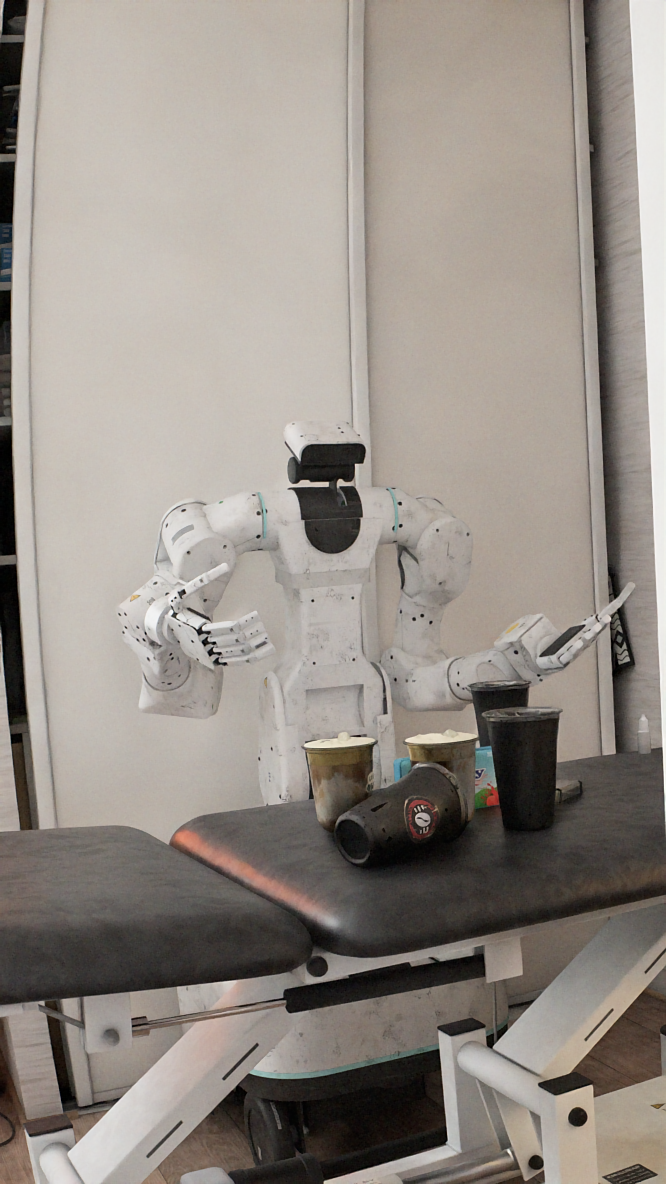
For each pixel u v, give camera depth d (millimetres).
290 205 2532
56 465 2347
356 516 2168
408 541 2258
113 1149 1420
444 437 2835
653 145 328
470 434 2868
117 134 2308
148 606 1841
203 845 1644
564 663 1971
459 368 2834
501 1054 1807
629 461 3051
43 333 2295
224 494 2542
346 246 2612
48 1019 2544
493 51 2771
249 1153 2316
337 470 2163
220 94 2410
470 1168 1790
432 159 2730
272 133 2485
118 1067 2542
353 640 2223
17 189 2208
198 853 1639
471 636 2928
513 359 2904
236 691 2605
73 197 2283
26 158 2206
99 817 2475
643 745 2128
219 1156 2301
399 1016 2161
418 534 2253
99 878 1301
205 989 2269
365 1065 2133
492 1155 1823
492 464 2907
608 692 3130
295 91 2496
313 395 2618
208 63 2384
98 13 2235
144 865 1387
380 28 2614
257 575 2601
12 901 1168
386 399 2749
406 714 2863
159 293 2411
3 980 1044
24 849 1445
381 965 1339
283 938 1212
